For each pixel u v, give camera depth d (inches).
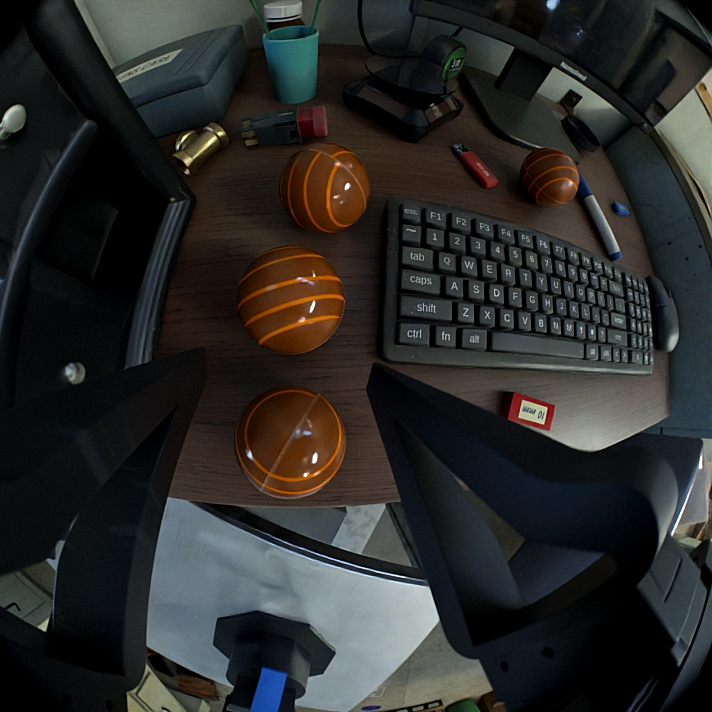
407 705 27.26
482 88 8.62
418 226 6.45
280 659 7.87
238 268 6.77
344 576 11.05
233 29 5.29
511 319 6.54
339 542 27.71
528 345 6.56
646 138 8.06
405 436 2.43
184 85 5.05
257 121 6.48
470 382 7.06
